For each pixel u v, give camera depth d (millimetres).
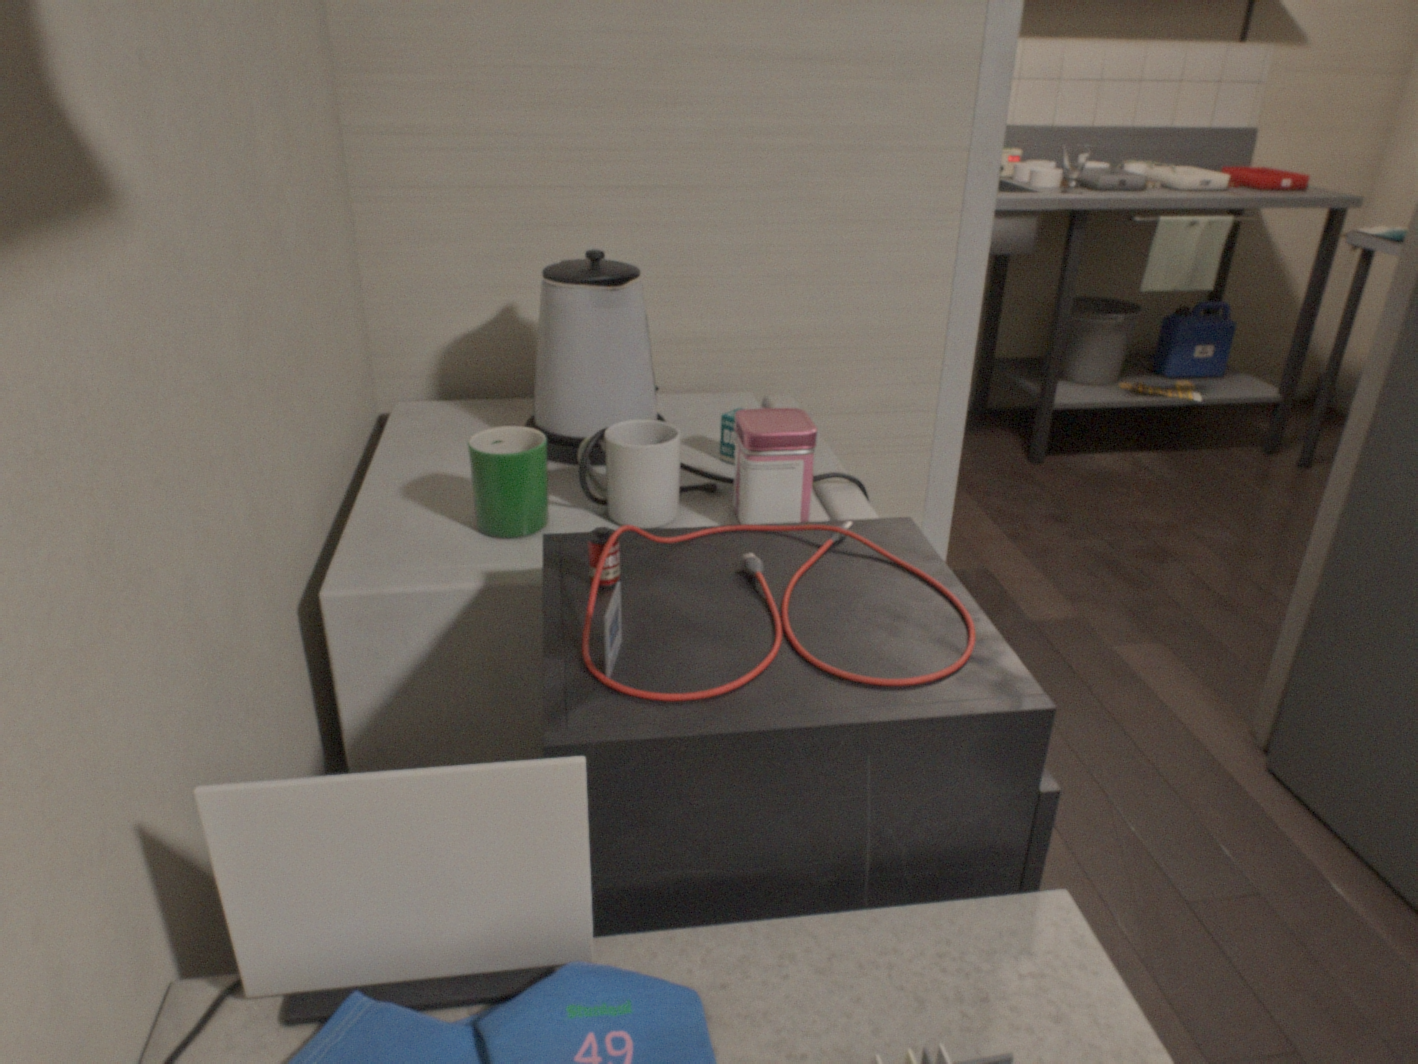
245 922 584
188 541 699
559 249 1395
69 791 519
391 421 1343
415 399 1458
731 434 1210
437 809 569
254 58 915
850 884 715
